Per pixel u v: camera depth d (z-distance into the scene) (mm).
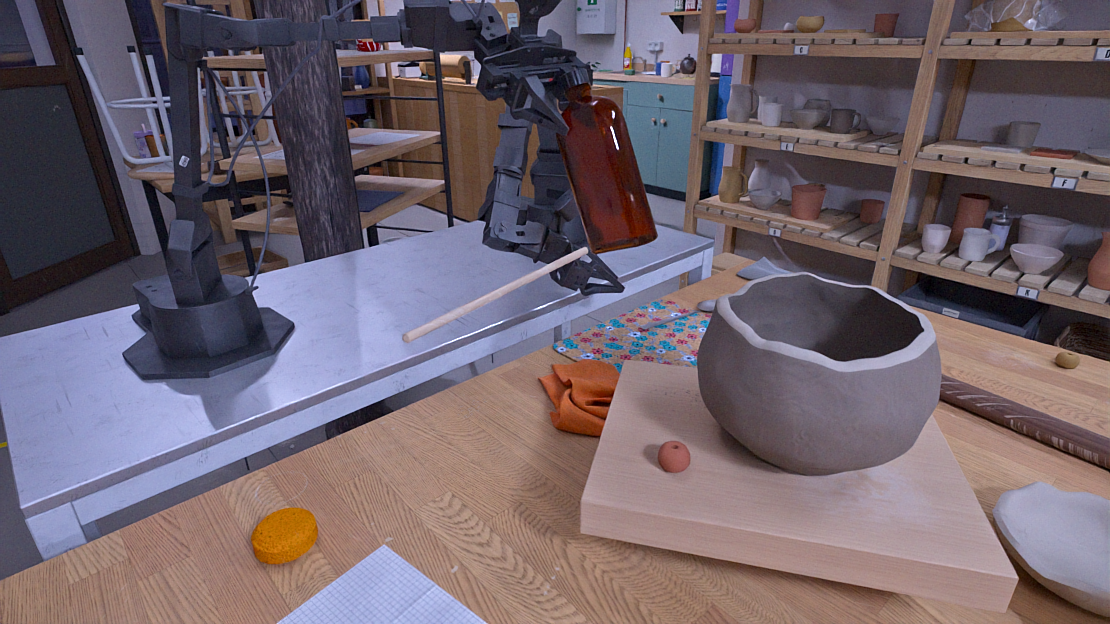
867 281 2722
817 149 2325
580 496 639
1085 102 2029
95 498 634
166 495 1809
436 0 750
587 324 2821
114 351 873
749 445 499
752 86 2589
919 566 443
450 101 4047
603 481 519
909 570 446
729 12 4177
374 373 818
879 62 2445
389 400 2257
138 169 2473
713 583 538
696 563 558
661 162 4767
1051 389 819
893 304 540
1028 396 804
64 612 519
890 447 461
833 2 2510
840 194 2704
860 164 2606
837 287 576
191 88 757
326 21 743
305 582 544
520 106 744
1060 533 574
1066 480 657
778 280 585
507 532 594
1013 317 2291
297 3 1490
